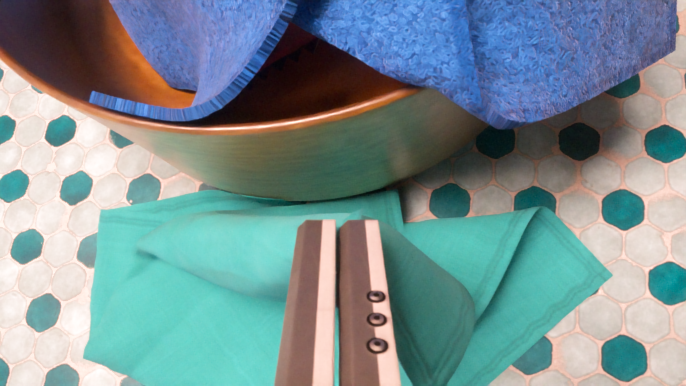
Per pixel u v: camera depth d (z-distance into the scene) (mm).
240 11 169
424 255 164
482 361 256
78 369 284
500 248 249
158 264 288
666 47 197
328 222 120
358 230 117
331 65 207
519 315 260
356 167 226
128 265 292
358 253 108
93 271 299
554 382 251
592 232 268
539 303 261
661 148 275
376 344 82
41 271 303
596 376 249
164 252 245
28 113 336
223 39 182
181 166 249
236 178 238
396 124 188
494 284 244
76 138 326
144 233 296
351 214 130
